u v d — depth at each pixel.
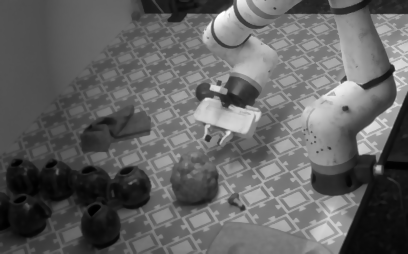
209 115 2.523
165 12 4.393
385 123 2.639
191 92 2.983
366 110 2.352
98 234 2.283
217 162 2.598
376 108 2.385
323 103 2.321
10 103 2.857
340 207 2.327
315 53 3.084
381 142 2.557
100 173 2.475
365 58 2.363
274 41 3.211
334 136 2.296
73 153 2.759
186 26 3.437
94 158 2.716
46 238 2.391
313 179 2.414
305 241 2.225
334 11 2.343
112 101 3.013
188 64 3.161
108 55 3.326
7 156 2.801
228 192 2.460
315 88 2.879
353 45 2.358
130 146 2.746
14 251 2.358
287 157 2.566
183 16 3.499
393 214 3.566
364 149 2.540
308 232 2.258
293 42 3.181
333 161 2.331
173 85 3.044
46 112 3.016
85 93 3.093
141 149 2.721
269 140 2.657
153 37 3.399
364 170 2.361
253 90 2.523
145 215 2.423
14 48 2.878
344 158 2.336
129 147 2.741
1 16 2.816
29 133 2.908
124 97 3.024
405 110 2.793
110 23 3.420
